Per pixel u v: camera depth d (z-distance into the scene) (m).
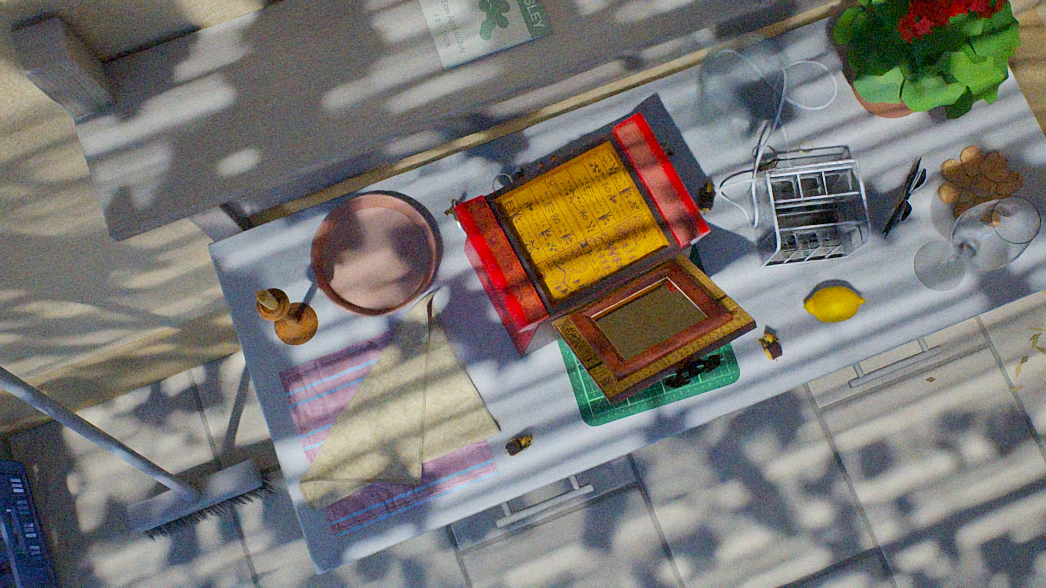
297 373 1.401
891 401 2.248
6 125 1.056
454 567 2.182
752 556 2.184
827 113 1.475
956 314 1.414
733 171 1.458
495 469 1.373
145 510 2.101
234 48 1.005
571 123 1.473
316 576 2.179
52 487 2.220
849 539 2.189
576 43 1.004
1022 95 1.479
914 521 2.197
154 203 0.973
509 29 1.004
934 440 2.231
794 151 1.463
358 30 1.008
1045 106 2.128
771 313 1.416
